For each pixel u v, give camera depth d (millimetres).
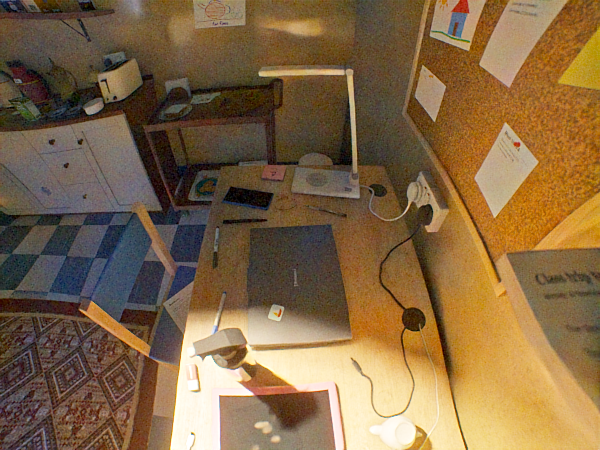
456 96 502
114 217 1828
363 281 690
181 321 897
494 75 367
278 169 971
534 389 304
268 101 1421
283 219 828
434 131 625
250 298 631
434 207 621
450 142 555
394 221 826
